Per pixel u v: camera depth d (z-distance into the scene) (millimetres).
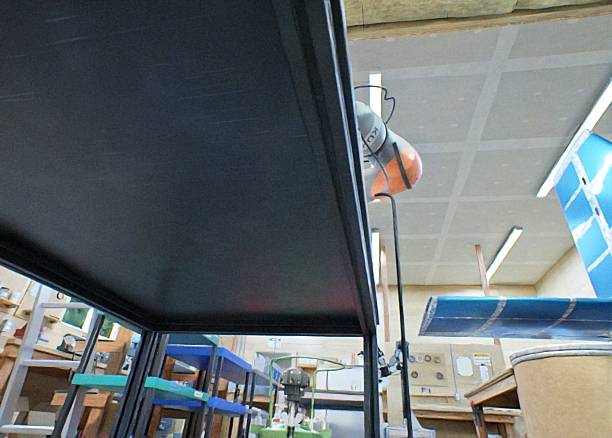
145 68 429
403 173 1087
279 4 312
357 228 627
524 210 5889
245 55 407
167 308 1260
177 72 431
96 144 550
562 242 6680
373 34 2306
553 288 7528
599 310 1983
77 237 827
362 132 988
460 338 8022
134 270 978
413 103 4205
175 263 920
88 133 531
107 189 653
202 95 459
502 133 4509
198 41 395
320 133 440
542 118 4270
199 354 2572
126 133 526
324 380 4706
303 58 356
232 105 470
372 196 1145
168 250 857
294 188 616
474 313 2136
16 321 3726
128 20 380
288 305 1148
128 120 503
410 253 7428
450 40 3528
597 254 2521
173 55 412
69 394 1758
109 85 454
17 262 875
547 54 3592
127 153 564
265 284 1005
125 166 592
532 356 1285
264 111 475
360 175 576
